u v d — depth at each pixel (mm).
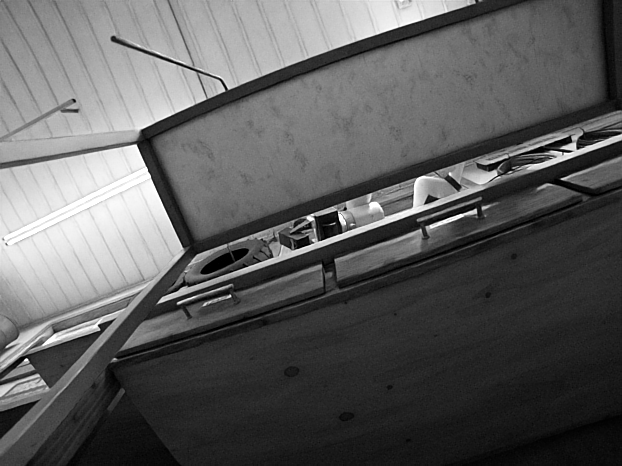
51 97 3224
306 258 758
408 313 650
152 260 3770
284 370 693
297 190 751
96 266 3821
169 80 3193
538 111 690
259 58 3137
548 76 666
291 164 734
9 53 3085
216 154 727
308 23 3035
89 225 3663
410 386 706
